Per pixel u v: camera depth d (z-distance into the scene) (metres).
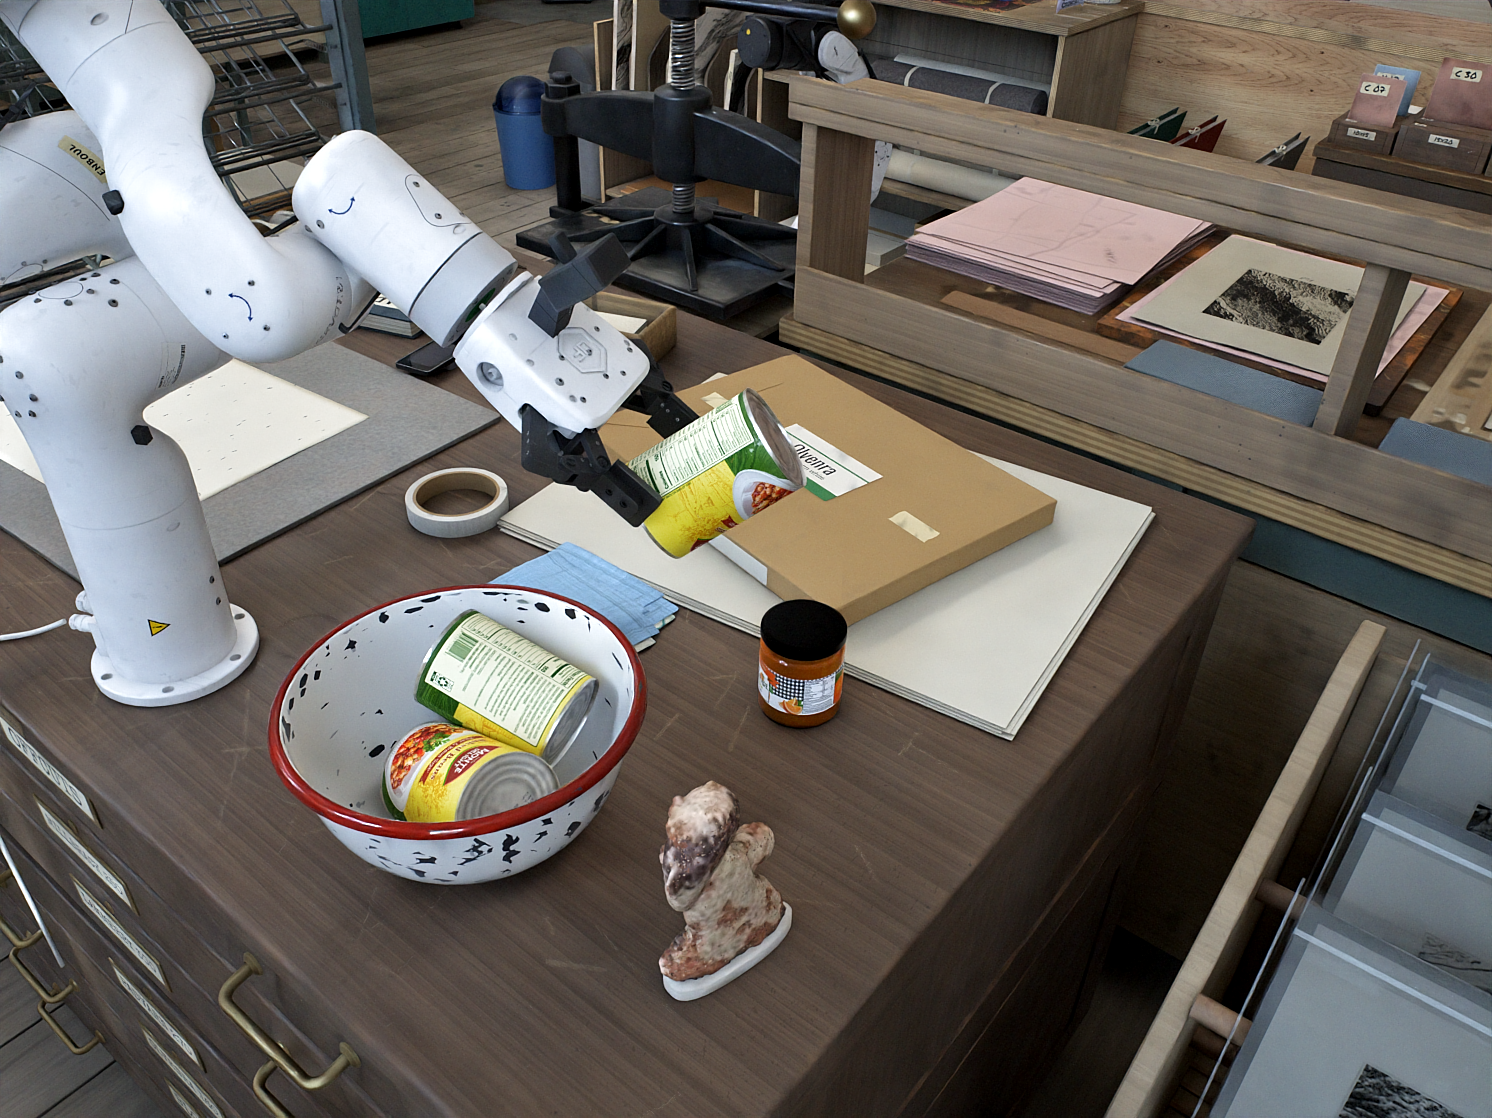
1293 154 3.185
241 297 0.719
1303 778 0.849
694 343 1.476
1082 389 1.320
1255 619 1.340
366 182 0.742
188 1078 1.229
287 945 0.751
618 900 0.787
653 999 0.728
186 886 0.806
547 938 0.762
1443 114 2.699
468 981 0.734
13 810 1.181
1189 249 1.771
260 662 0.970
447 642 0.809
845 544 1.070
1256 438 1.220
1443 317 1.573
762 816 0.851
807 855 0.823
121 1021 1.362
